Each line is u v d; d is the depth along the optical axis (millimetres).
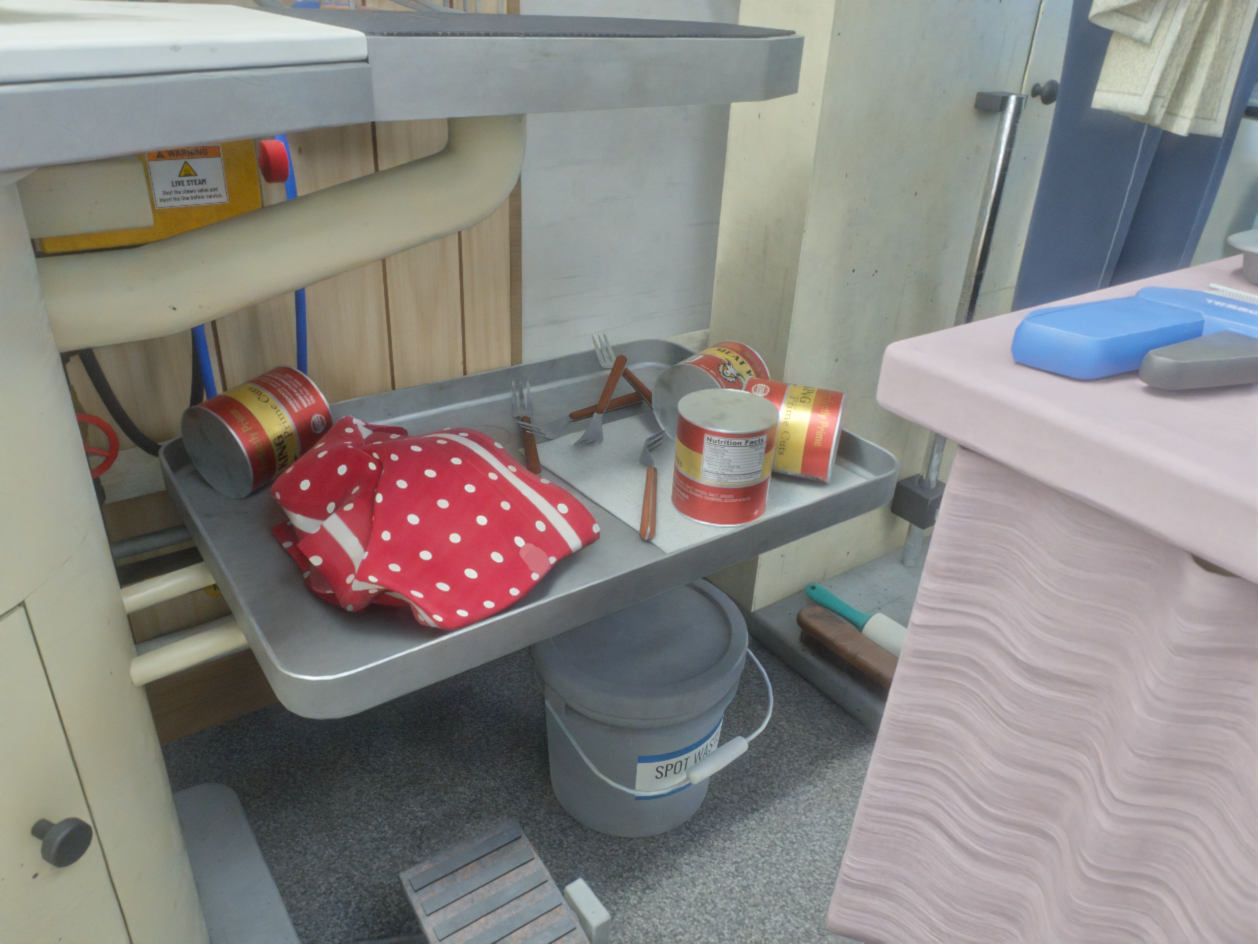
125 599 783
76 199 660
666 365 1209
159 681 1169
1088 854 437
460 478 768
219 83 464
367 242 704
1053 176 1032
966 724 492
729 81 734
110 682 665
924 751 514
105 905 681
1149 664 387
